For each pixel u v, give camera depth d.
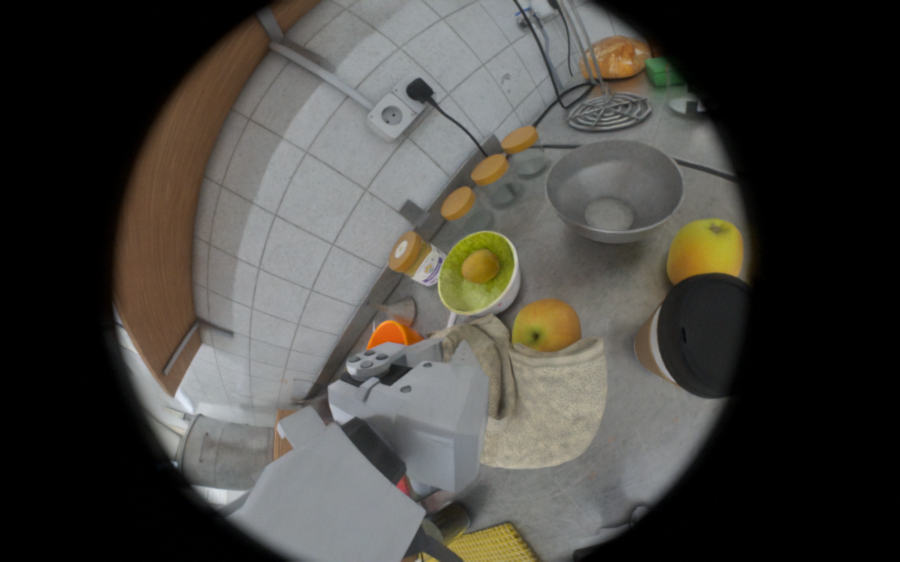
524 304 0.194
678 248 0.058
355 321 0.468
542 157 0.252
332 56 0.136
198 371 0.294
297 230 0.299
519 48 0.196
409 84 0.184
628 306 0.105
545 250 0.198
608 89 0.135
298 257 0.329
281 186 0.240
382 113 0.222
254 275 0.295
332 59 0.140
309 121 0.198
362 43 0.137
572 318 0.106
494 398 0.123
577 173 0.157
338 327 0.482
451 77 0.229
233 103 0.104
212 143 0.117
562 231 0.187
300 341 0.450
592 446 0.074
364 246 0.385
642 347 0.063
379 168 0.304
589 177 0.151
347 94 0.188
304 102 0.172
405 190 0.351
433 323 0.298
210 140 0.108
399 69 0.194
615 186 0.130
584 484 0.056
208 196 0.164
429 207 0.375
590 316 0.132
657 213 0.081
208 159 0.128
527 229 0.231
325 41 0.110
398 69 0.193
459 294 0.258
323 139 0.229
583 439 0.070
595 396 0.073
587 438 0.069
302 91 0.158
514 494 0.088
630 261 0.113
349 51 0.140
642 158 0.083
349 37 0.120
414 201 0.373
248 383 0.442
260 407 0.555
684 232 0.051
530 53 0.206
